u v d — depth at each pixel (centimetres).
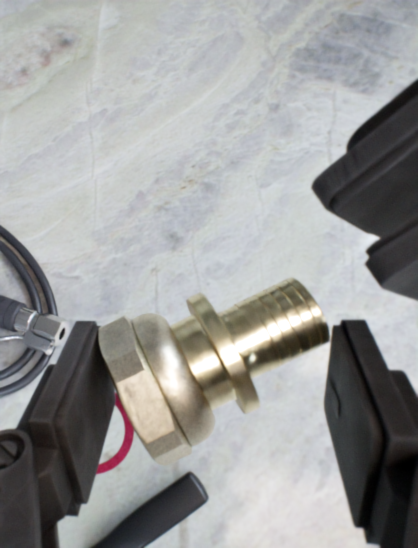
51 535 9.9
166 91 51.2
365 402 9.0
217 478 35.7
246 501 34.9
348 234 42.0
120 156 48.6
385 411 8.6
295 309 11.3
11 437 9.8
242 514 34.6
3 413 39.8
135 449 37.3
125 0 57.7
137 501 35.8
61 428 9.7
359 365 9.9
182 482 33.6
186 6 55.9
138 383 10.5
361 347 10.2
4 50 57.1
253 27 53.2
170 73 52.1
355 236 41.8
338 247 41.6
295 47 51.2
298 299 11.3
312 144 46.1
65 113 51.9
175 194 46.0
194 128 48.8
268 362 11.5
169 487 33.7
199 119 49.1
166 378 10.5
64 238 45.7
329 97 48.0
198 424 10.8
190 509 32.9
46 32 57.3
